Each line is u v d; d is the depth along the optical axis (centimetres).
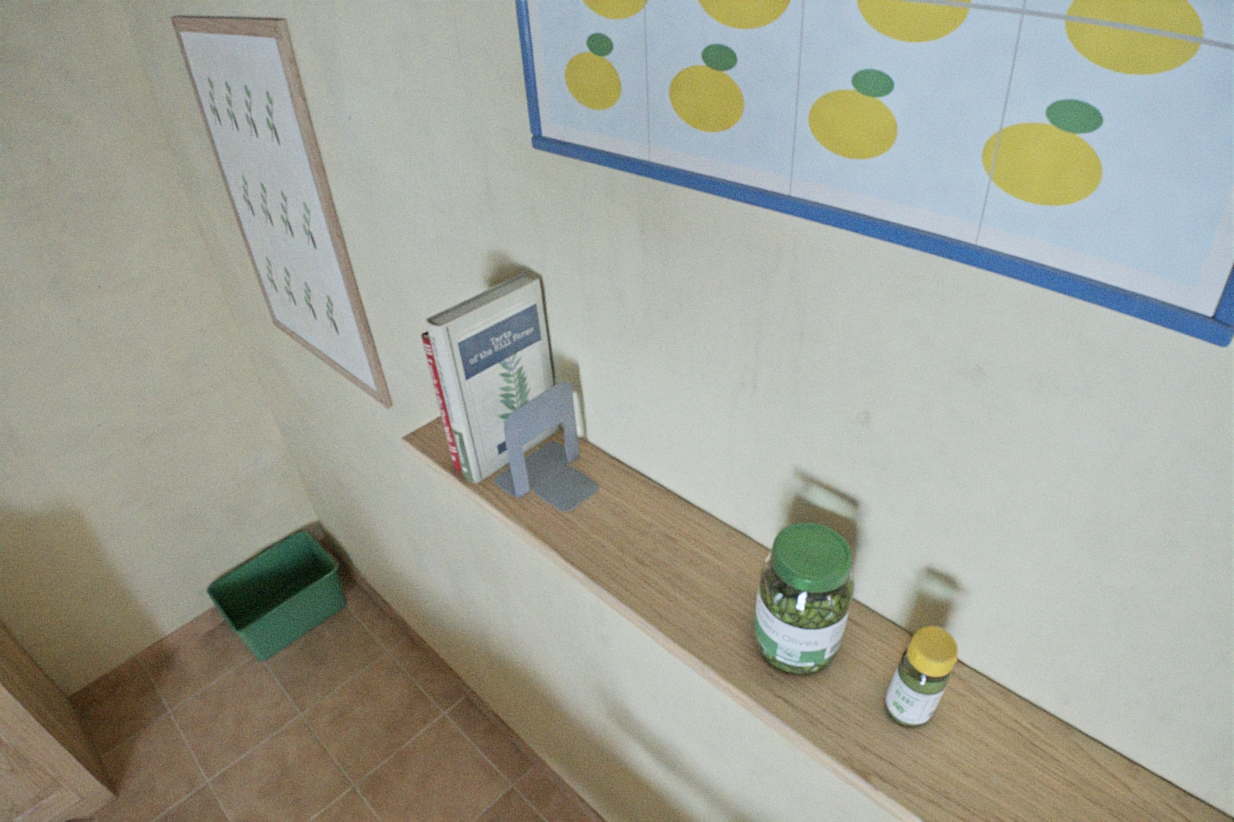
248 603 253.9
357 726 218.0
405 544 193.1
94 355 189.9
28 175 161.7
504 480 92.9
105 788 194.6
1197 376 41.7
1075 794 56.1
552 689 161.9
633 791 156.5
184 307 203.6
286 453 247.7
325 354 160.6
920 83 45.2
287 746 213.1
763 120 54.9
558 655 148.1
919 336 55.2
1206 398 41.9
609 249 76.5
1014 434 53.1
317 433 205.3
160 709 224.3
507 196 85.1
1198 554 46.4
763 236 61.4
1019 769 58.5
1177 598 48.9
